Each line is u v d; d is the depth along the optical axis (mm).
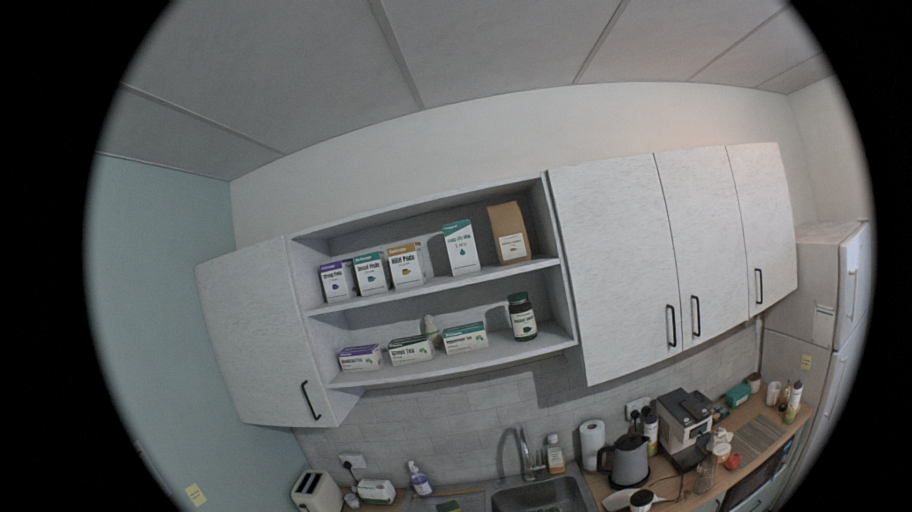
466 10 638
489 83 1102
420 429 1249
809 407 702
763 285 912
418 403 1245
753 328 1242
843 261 596
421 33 701
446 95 1134
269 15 422
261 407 921
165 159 707
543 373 1242
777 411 863
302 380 917
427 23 662
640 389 1246
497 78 1071
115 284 454
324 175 1226
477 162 1226
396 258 1012
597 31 793
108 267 426
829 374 624
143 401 444
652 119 1221
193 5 247
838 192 955
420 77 946
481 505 1081
